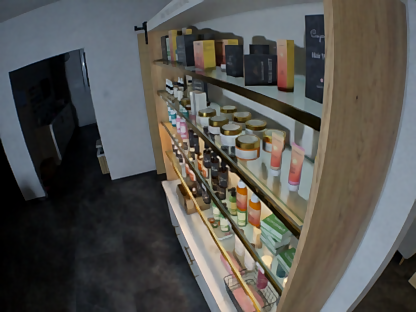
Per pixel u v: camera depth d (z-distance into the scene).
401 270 1.659
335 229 0.476
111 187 3.509
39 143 3.967
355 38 0.275
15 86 3.013
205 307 1.769
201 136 1.025
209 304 1.609
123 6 2.548
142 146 3.530
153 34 1.717
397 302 1.365
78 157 4.563
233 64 0.742
